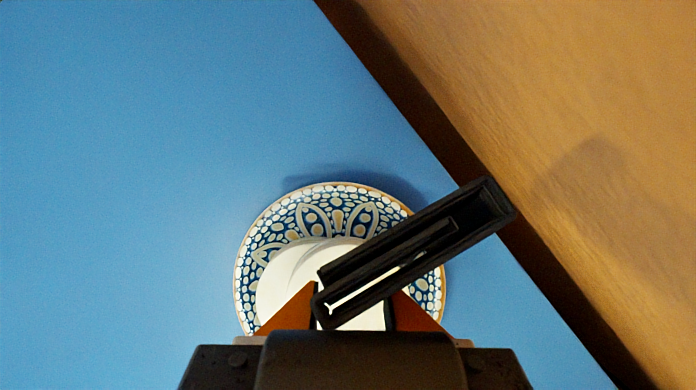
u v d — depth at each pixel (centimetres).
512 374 12.9
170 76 39.1
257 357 13.2
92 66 39.5
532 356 39.0
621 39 14.8
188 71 39.0
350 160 38.7
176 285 40.6
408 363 10.8
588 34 16.2
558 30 17.7
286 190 39.3
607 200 24.7
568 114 21.8
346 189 35.9
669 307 27.5
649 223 22.1
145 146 39.8
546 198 34.5
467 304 39.0
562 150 25.4
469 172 55.9
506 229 60.7
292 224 38.4
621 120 18.1
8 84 40.1
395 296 19.1
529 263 63.2
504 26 21.4
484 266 38.7
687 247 20.5
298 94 38.6
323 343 11.3
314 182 39.1
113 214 40.5
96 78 39.6
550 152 27.2
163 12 38.7
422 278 37.3
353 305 14.0
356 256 14.5
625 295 33.7
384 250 18.8
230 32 38.5
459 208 18.7
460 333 39.3
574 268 42.0
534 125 26.5
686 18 12.0
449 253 14.3
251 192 39.5
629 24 14.0
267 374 10.4
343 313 13.9
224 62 38.7
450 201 15.2
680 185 17.6
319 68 38.3
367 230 38.5
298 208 37.0
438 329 17.0
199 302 40.6
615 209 24.6
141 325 41.1
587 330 59.0
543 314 38.7
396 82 58.0
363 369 10.6
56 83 39.8
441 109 45.5
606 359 61.5
